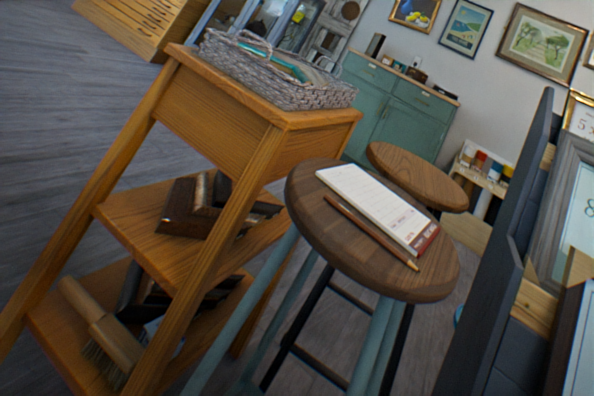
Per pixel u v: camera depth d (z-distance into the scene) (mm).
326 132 804
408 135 2453
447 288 423
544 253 623
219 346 428
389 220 497
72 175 1126
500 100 2815
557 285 598
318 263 1310
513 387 514
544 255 621
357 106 2600
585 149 704
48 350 552
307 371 882
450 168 2649
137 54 2578
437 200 737
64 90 1599
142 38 2577
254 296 445
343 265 378
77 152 1243
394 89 2582
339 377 683
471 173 2292
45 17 2379
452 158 2739
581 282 534
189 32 2748
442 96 2474
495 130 2745
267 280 452
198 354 649
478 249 2138
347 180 564
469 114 2827
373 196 553
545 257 620
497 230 777
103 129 1456
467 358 606
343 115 838
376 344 395
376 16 3303
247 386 590
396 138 2463
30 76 1571
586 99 871
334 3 3392
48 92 1519
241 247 701
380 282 374
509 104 2791
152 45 2536
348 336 1051
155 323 635
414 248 452
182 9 2606
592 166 690
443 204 740
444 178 936
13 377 608
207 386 741
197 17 2763
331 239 393
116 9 2732
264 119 607
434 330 1268
